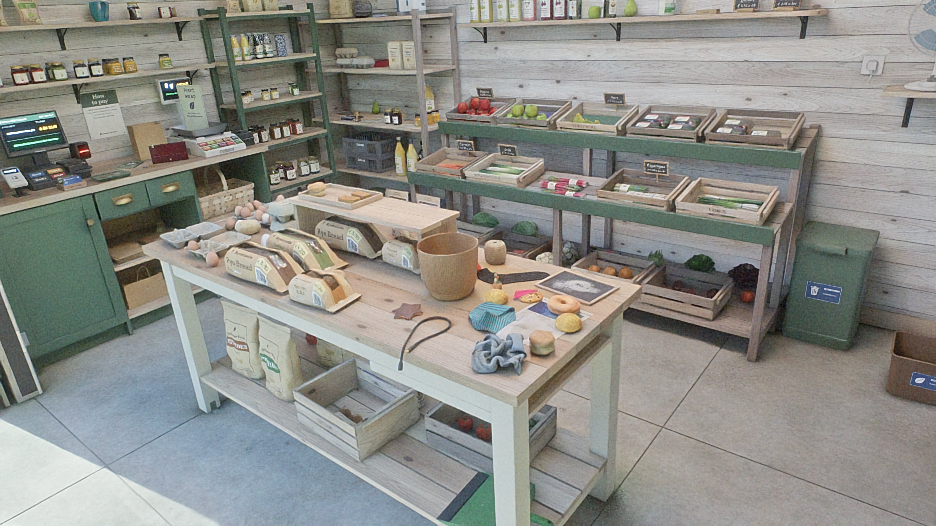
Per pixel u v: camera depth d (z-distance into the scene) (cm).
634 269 350.3
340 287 187.8
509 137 374.4
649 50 340.7
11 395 299.1
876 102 283.4
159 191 344.7
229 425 267.2
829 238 286.0
